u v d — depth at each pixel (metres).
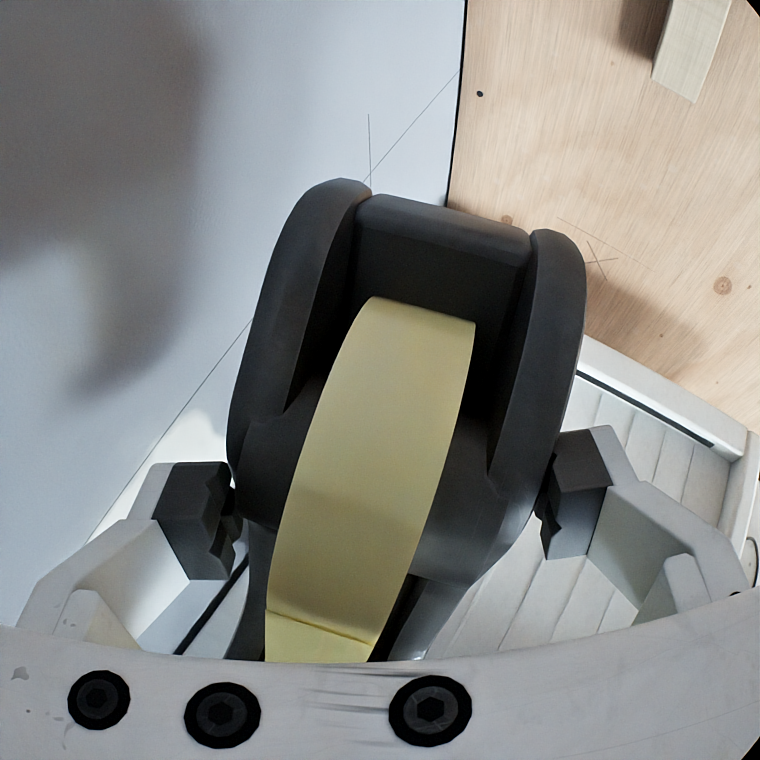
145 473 0.294
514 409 0.081
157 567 0.088
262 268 0.295
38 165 0.139
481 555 0.082
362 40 0.251
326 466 0.072
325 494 0.071
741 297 0.363
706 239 0.353
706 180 0.309
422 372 0.075
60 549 0.251
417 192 0.466
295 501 0.072
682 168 0.320
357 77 0.270
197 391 0.302
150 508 0.089
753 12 0.162
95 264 0.185
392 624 0.148
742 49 0.194
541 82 0.355
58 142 0.141
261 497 0.093
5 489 0.195
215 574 0.094
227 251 0.257
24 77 0.117
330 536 0.071
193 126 0.189
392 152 0.369
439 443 0.070
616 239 0.439
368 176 0.354
